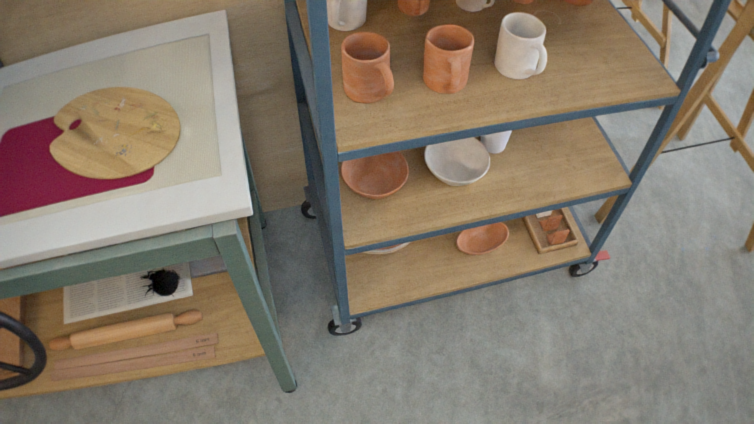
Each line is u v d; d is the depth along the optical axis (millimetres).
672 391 1563
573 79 1076
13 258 837
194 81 1064
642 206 1959
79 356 1380
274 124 1614
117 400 1545
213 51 1116
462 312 1729
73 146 962
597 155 1384
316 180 1351
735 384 1560
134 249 878
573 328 1694
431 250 1621
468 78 1069
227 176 931
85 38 1202
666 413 1524
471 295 1762
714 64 1370
